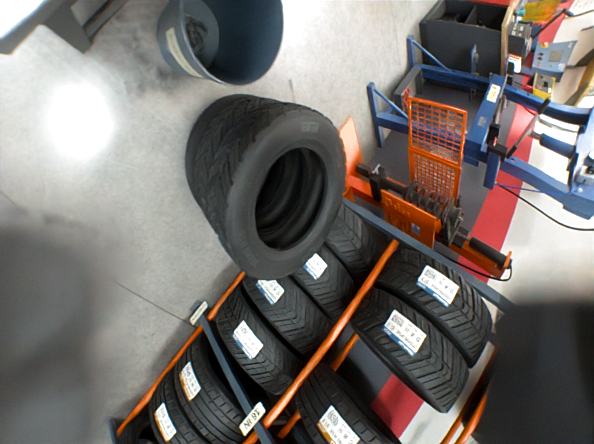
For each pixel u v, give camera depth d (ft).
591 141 3.183
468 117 6.505
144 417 4.601
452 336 2.757
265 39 2.652
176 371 4.140
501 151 3.957
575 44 5.154
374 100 6.311
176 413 3.631
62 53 2.273
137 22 2.757
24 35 0.585
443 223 4.297
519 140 3.496
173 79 3.356
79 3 1.867
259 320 4.055
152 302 4.409
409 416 3.872
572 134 4.390
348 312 3.783
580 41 5.549
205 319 4.839
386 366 4.535
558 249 3.625
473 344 2.677
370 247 4.370
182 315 4.979
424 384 2.575
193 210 4.335
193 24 3.128
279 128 2.515
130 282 3.989
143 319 4.395
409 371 2.670
